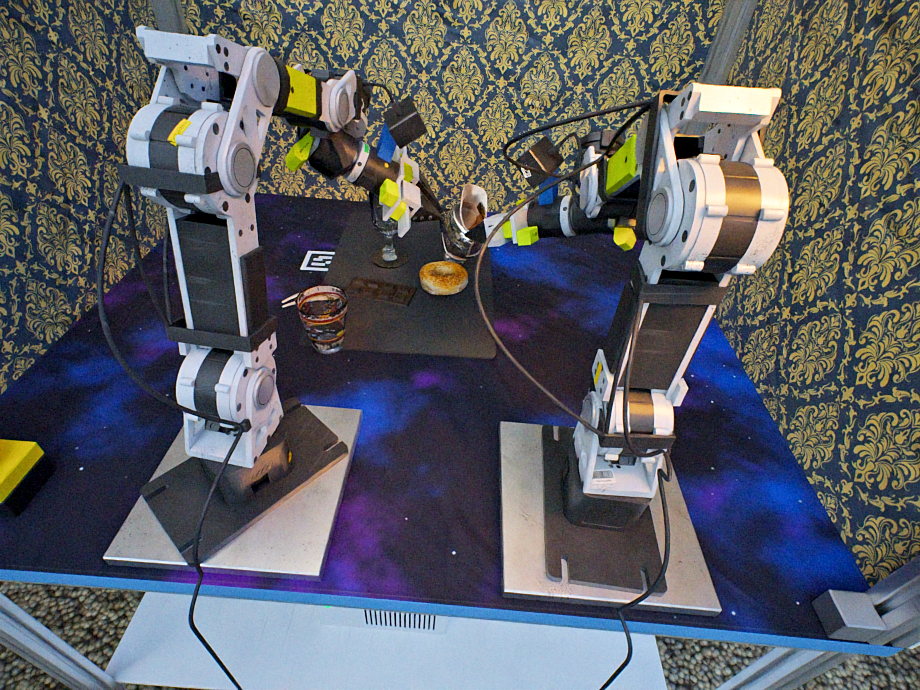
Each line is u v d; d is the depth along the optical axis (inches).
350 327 33.51
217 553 20.91
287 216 45.27
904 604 18.98
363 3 37.84
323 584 20.87
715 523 24.12
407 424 27.64
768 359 30.46
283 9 38.42
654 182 15.53
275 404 22.09
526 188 46.66
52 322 30.66
